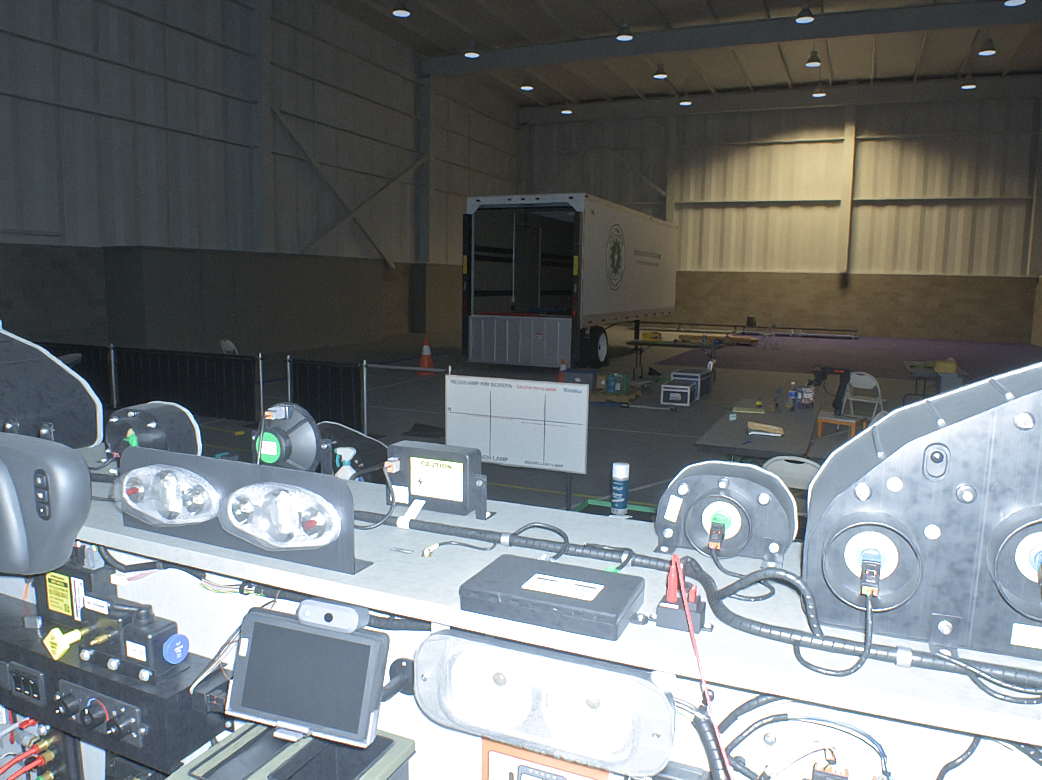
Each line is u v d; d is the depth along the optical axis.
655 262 20.492
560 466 4.832
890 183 29.488
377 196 24.424
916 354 22.089
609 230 16.564
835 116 30.023
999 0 19.784
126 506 1.137
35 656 1.235
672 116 32.167
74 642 1.267
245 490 1.028
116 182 16.247
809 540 0.839
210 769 1.010
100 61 15.637
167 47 17.045
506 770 1.024
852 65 27.131
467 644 0.876
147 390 10.403
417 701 1.072
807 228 30.975
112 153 16.107
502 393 4.934
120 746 1.172
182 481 1.076
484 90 31.653
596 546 1.057
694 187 32.596
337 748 1.124
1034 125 27.291
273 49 20.267
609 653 0.811
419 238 27.816
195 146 18.114
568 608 0.821
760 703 0.834
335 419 9.131
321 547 0.991
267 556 1.032
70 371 1.646
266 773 0.979
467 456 1.184
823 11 21.862
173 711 1.133
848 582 0.827
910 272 29.593
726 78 29.468
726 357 19.981
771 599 0.918
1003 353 23.139
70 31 14.951
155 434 1.503
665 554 1.071
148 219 17.104
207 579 1.211
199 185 18.366
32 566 1.104
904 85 28.495
